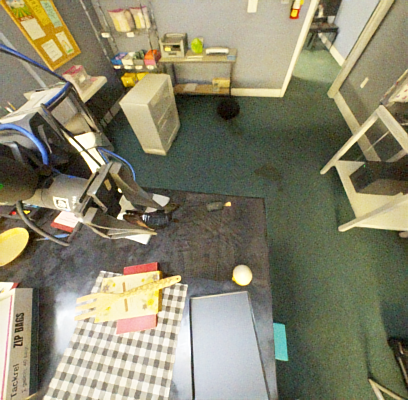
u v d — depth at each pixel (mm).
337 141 2331
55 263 556
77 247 583
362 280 1387
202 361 406
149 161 2290
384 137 1918
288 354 1162
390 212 1467
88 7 2280
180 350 421
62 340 443
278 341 553
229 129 2598
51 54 1869
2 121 234
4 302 453
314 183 1954
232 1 2136
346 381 1079
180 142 2481
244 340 423
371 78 2179
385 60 1999
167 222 286
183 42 2285
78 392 388
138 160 2311
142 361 412
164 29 2468
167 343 429
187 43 2499
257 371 392
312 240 1589
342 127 2494
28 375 392
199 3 2191
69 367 413
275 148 2313
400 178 1370
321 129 2492
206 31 2424
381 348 1156
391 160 1700
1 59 1530
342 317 1260
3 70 1550
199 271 520
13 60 1613
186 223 612
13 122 218
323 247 1549
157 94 1856
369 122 1377
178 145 2446
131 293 437
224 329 437
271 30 2321
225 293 468
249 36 2407
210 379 388
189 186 2018
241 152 2301
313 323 1249
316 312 1284
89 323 460
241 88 3041
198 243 569
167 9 2281
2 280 534
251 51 2554
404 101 1251
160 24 2426
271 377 387
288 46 2444
